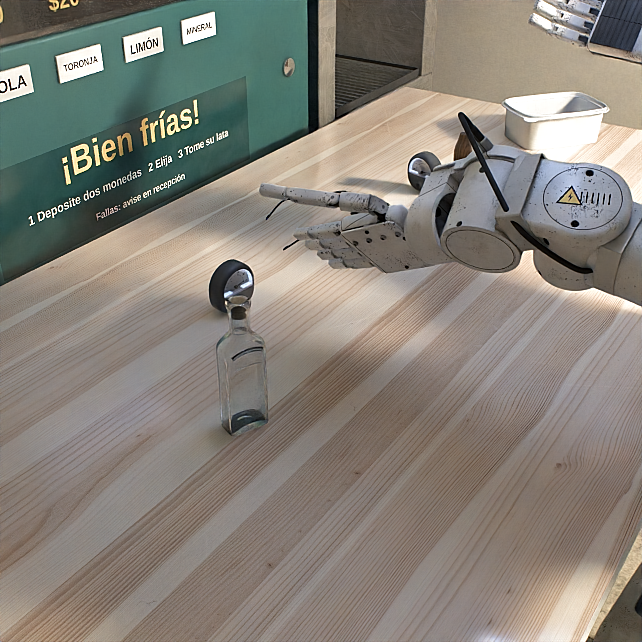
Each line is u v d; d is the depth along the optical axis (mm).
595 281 761
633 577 1174
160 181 1554
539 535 777
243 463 860
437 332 1069
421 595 719
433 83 2555
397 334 1065
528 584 729
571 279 781
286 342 1050
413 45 2328
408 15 2298
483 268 820
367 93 2144
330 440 891
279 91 1784
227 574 739
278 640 681
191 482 837
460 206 785
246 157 1752
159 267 1216
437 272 1203
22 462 863
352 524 789
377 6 2337
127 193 1492
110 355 1026
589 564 748
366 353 1029
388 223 855
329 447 881
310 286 1169
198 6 1508
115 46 1375
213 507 808
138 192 1514
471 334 1065
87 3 1318
